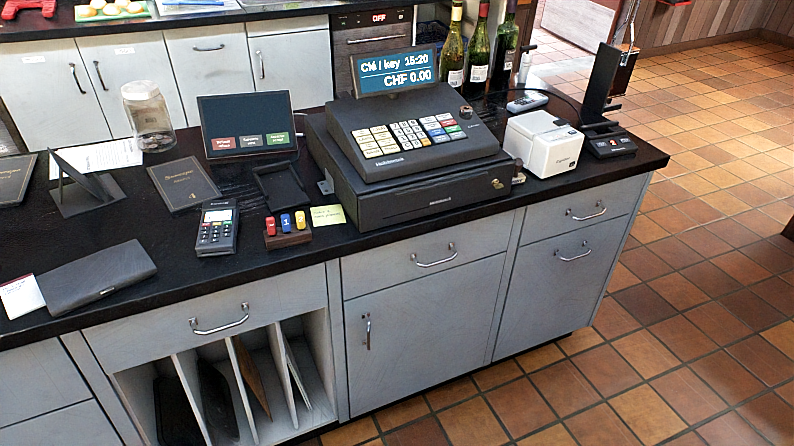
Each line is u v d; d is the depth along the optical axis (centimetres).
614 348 206.2
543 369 197.1
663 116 373.0
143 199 123.5
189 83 251.5
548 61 456.3
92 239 111.5
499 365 197.9
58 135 241.2
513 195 128.6
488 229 135.6
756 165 321.0
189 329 112.0
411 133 119.4
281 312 121.0
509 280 155.4
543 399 187.0
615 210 156.0
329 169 126.3
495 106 169.2
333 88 290.2
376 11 270.8
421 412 181.5
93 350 104.6
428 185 113.9
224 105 135.5
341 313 131.0
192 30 238.4
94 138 248.4
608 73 159.4
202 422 137.2
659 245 257.6
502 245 142.4
